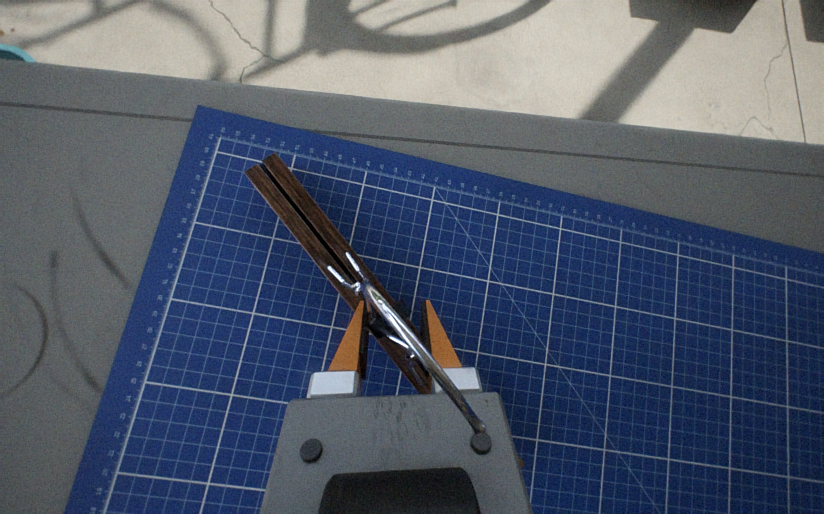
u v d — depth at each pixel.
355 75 1.063
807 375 0.278
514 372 0.243
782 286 0.287
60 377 0.206
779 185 0.307
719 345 0.270
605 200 0.279
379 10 1.109
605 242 0.269
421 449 0.103
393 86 1.076
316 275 0.234
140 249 0.223
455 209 0.256
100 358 0.211
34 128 0.225
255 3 1.051
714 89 1.261
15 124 0.224
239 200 0.234
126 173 0.229
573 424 0.244
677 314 0.269
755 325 0.278
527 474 0.234
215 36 1.017
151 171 0.232
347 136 0.255
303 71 1.040
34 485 0.196
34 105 0.227
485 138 0.272
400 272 0.242
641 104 1.203
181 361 0.214
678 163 0.294
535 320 0.251
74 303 0.213
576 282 0.261
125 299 0.218
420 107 0.268
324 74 1.049
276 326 0.225
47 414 0.202
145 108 0.237
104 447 0.201
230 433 0.212
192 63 0.995
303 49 1.051
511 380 0.242
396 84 1.078
